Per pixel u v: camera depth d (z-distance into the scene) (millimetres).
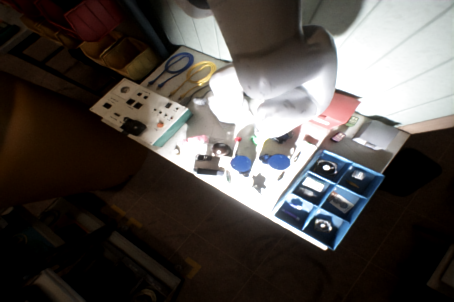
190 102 632
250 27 134
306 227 481
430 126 462
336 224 476
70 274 1053
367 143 494
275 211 473
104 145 1002
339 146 536
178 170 1417
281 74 169
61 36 776
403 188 933
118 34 718
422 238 1128
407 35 295
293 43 149
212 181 545
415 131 509
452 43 275
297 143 551
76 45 844
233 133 582
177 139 597
